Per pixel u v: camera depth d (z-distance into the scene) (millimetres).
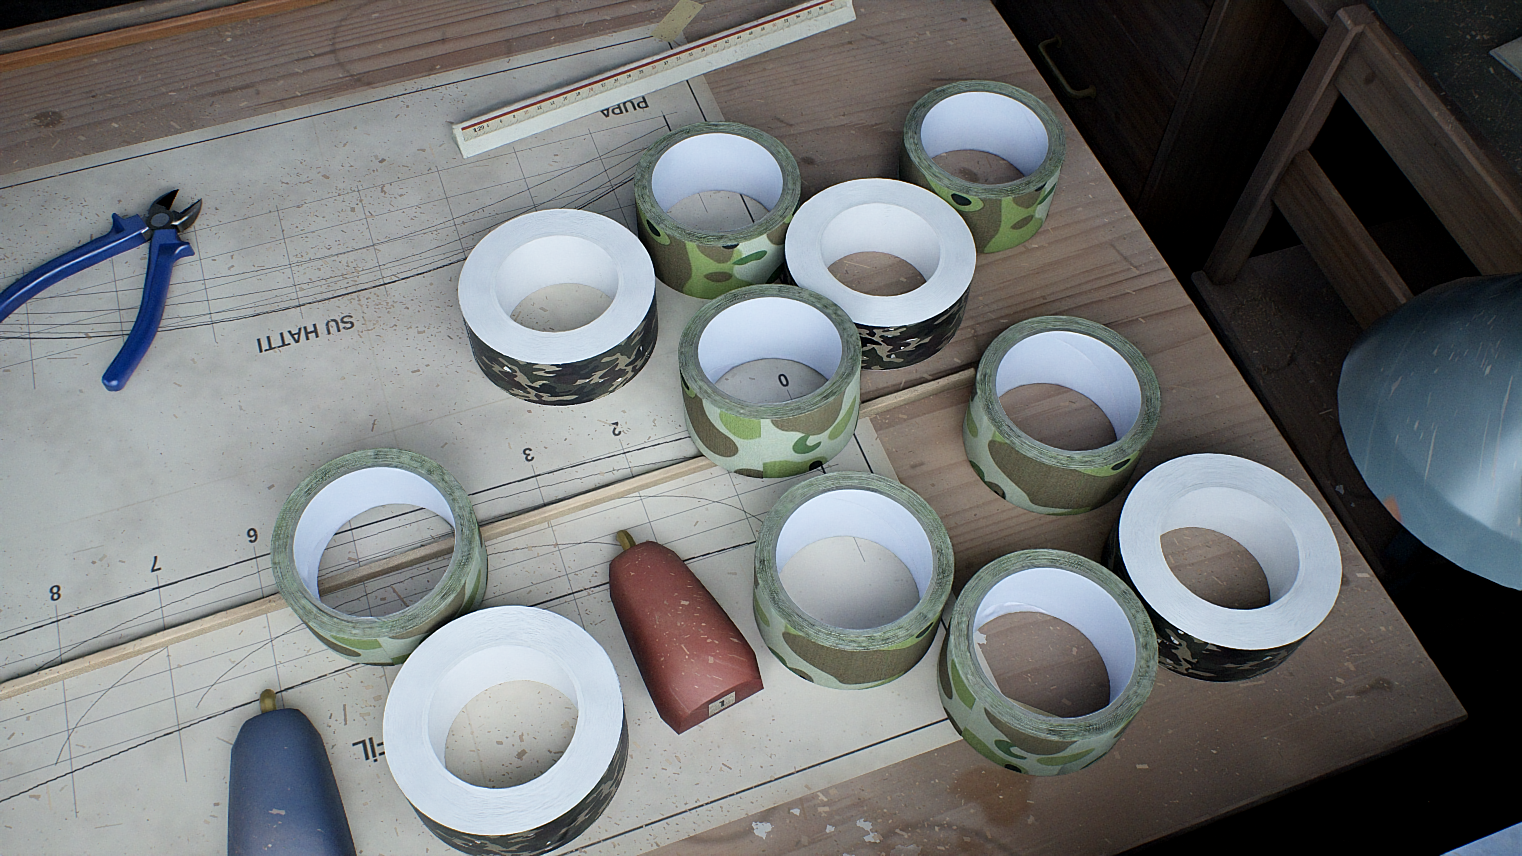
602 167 953
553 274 887
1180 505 775
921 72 1010
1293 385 1424
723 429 780
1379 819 1634
